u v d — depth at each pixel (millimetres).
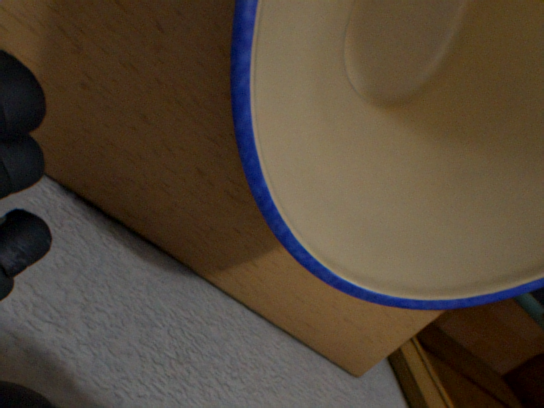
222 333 279
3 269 121
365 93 217
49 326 191
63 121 246
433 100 205
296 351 329
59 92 238
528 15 180
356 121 197
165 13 216
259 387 264
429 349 1093
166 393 209
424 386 405
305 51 148
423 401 386
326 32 161
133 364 208
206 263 297
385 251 172
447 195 180
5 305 184
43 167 116
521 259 162
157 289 265
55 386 173
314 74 160
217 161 256
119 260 260
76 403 173
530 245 162
